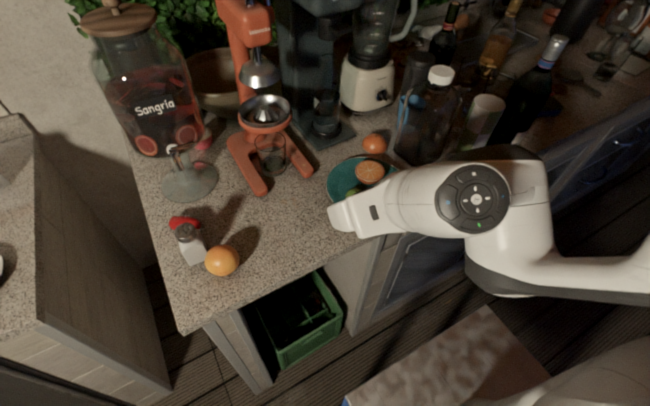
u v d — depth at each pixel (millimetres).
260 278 682
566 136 980
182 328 616
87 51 967
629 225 1915
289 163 902
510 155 365
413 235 973
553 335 1514
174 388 1371
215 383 1383
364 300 1196
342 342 1491
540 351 1469
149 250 1661
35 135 1037
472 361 667
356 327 1421
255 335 1511
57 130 1072
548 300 1623
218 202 812
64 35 916
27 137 1014
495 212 315
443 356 672
